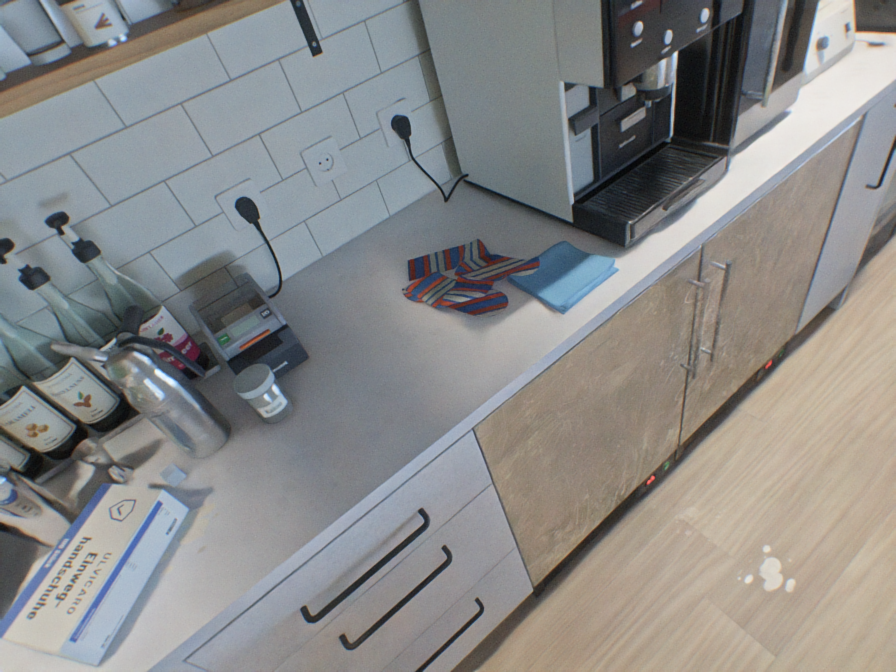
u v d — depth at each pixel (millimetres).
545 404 920
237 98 967
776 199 1103
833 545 1337
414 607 972
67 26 785
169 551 744
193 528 762
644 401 1188
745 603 1294
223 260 1092
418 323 969
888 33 1346
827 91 1201
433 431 781
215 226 1051
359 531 756
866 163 1319
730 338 1336
